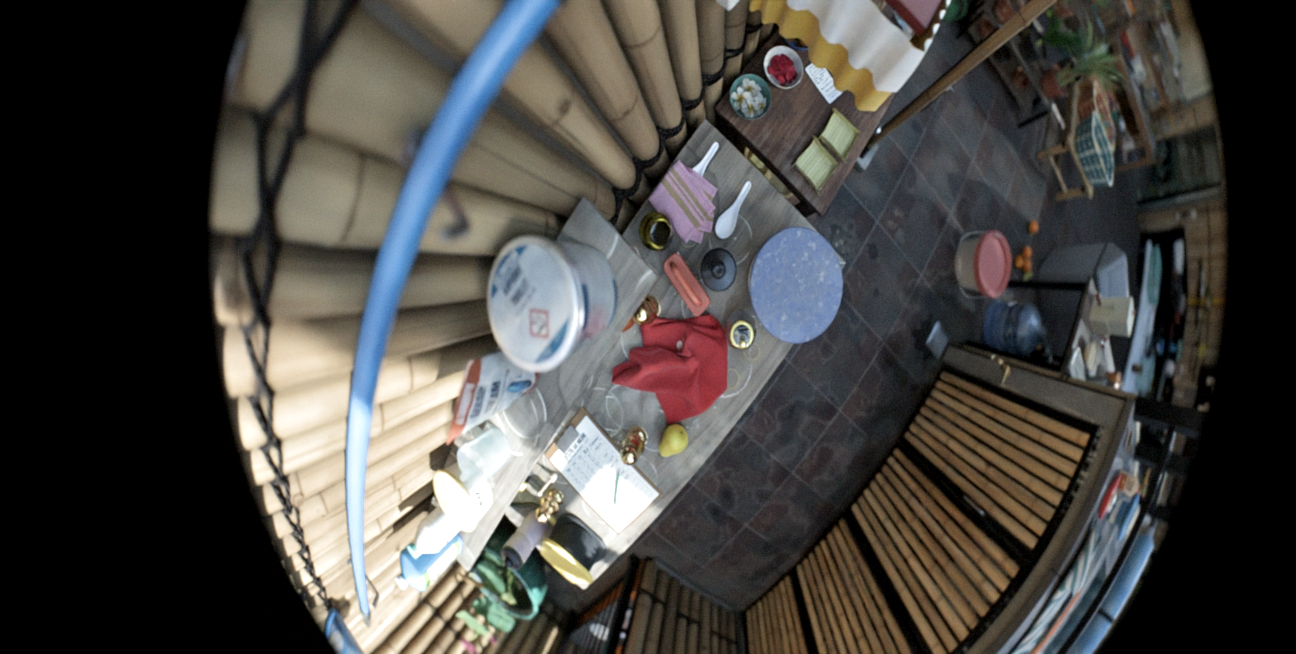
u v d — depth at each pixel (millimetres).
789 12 543
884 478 1512
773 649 1119
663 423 826
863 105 583
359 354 158
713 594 1576
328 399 150
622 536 805
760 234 852
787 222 854
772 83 893
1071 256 1408
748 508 1626
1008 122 1750
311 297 116
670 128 768
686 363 787
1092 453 444
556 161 453
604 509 806
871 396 1660
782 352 837
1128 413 334
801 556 1603
